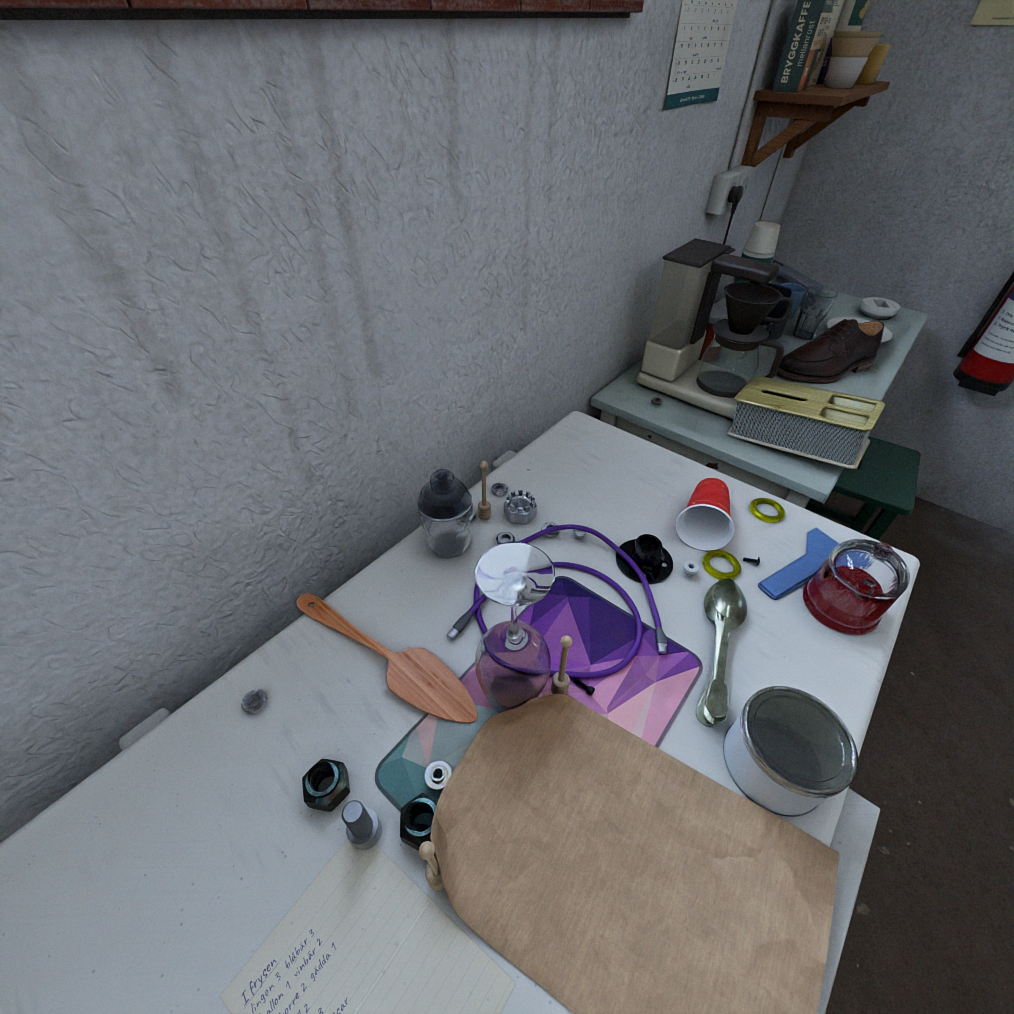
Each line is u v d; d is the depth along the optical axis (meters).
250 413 0.602
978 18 1.365
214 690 0.602
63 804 0.515
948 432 1.908
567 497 0.844
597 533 0.755
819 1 1.113
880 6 1.468
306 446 0.686
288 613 0.804
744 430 1.131
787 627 0.664
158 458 0.544
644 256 1.188
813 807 0.496
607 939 0.439
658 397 1.253
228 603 0.703
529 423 1.123
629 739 0.558
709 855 0.483
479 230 0.753
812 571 0.721
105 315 0.453
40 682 0.554
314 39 0.482
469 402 0.921
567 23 0.706
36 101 0.366
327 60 0.498
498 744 0.554
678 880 0.469
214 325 0.527
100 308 0.448
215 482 0.607
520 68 0.679
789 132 1.282
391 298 0.685
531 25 0.662
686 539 0.766
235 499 0.639
